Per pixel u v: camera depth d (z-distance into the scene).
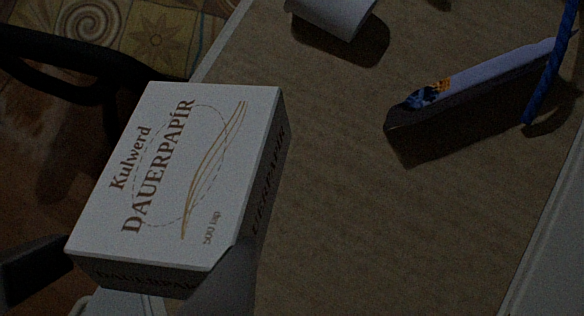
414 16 0.459
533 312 0.378
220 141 0.182
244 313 0.103
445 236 0.408
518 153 0.423
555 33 0.450
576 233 0.391
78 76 1.313
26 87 1.310
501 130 0.429
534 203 0.412
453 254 0.404
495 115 0.432
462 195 0.416
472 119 0.432
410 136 0.430
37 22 0.792
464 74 0.385
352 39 0.455
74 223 1.215
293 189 0.422
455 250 0.405
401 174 0.422
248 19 0.464
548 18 0.454
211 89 0.199
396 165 0.424
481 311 0.393
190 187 0.171
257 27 0.462
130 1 0.785
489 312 0.392
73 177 1.244
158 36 0.772
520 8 0.457
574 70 0.440
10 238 1.211
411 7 0.461
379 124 0.434
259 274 0.406
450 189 0.418
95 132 1.272
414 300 0.397
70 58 0.605
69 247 0.164
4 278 0.140
